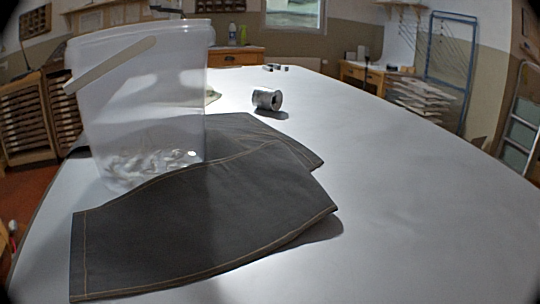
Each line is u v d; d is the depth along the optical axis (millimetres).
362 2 2986
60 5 1781
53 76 1780
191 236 230
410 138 479
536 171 2028
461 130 2281
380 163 382
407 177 347
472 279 179
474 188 319
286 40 2934
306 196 275
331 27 3029
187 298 176
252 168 315
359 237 244
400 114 621
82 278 168
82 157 366
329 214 276
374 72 2591
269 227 245
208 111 571
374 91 3484
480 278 177
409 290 182
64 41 1982
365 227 257
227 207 262
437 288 179
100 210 251
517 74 1709
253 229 242
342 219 269
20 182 1719
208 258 211
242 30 2618
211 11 2495
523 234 217
